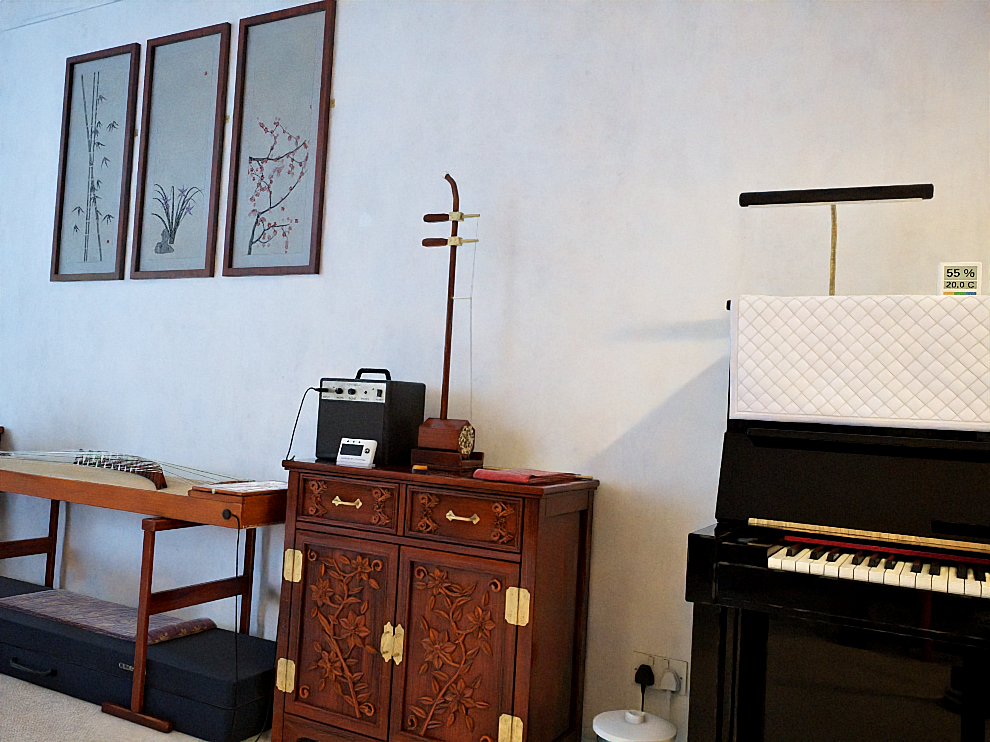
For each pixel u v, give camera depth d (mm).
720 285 2202
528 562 2011
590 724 2296
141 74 3328
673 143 2286
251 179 3007
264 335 2940
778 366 1727
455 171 2610
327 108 2853
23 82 3690
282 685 2338
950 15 1987
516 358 2470
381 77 2768
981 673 1570
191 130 3167
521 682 2001
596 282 2367
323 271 2833
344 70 2843
